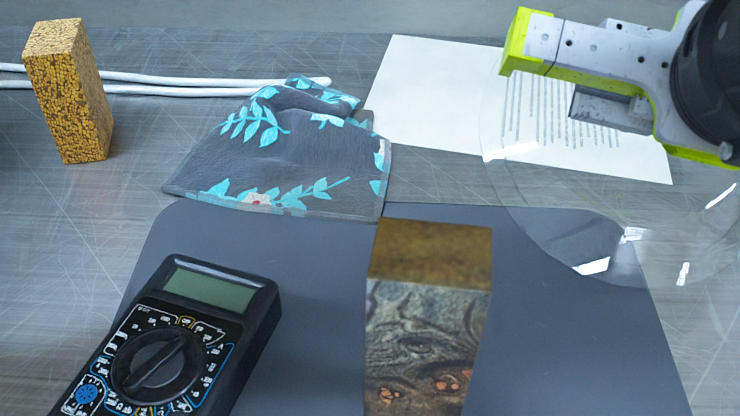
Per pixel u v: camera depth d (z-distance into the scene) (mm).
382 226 215
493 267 375
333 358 326
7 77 526
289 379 317
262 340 322
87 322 342
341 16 581
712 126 217
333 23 587
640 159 457
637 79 246
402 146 463
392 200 420
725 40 197
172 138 466
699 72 208
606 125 286
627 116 278
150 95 508
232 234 391
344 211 403
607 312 351
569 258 381
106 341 300
